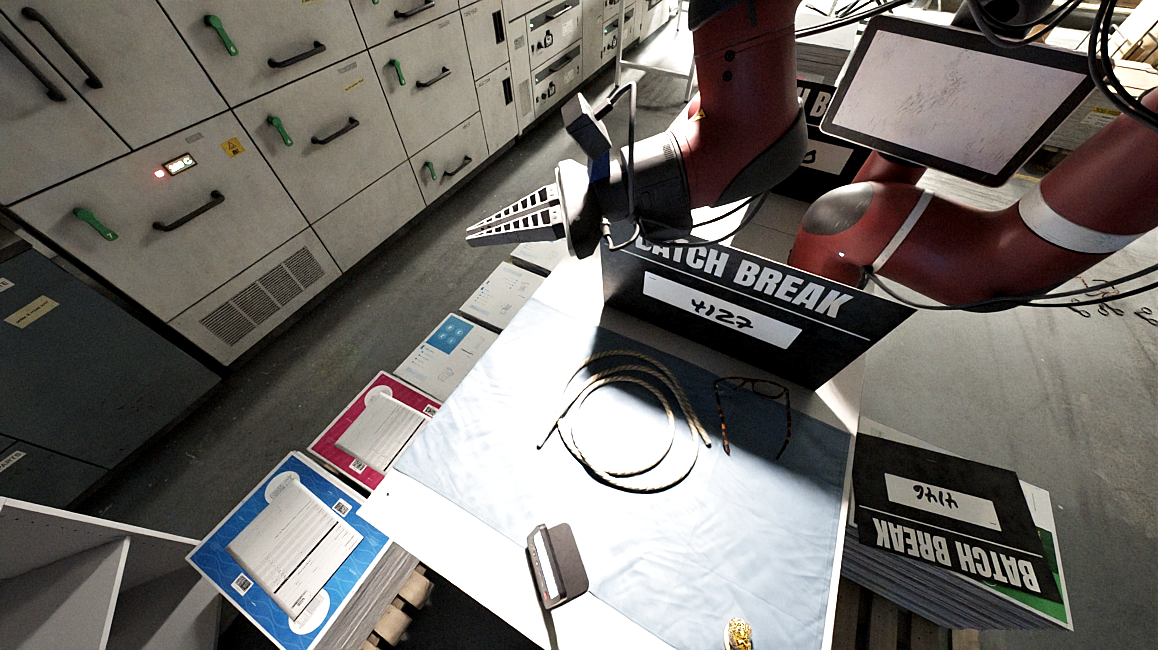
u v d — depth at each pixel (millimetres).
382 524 672
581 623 591
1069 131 2729
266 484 1159
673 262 710
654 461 725
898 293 2155
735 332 792
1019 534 972
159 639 1200
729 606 603
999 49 480
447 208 2600
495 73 2502
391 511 684
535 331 916
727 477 718
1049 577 918
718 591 614
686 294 769
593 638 580
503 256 2326
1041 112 488
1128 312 2077
